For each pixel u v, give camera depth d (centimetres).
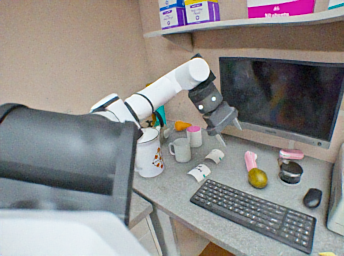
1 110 14.6
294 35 64.7
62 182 15.1
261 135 96.7
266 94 70.6
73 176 15.1
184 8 79.8
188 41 97.8
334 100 53.0
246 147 96.8
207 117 57.8
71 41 89.4
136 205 72.1
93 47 99.6
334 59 58.7
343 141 67.4
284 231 49.6
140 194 80.0
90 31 95.4
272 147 93.0
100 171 15.6
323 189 62.0
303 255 43.6
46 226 6.7
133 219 66.5
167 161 96.0
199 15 71.9
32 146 14.3
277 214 55.8
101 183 15.7
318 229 49.0
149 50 125.6
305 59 66.0
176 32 82.8
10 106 15.5
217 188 71.2
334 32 55.6
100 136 16.4
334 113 54.6
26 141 14.2
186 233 96.4
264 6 58.1
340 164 55.4
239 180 76.3
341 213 43.2
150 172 84.9
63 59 89.1
